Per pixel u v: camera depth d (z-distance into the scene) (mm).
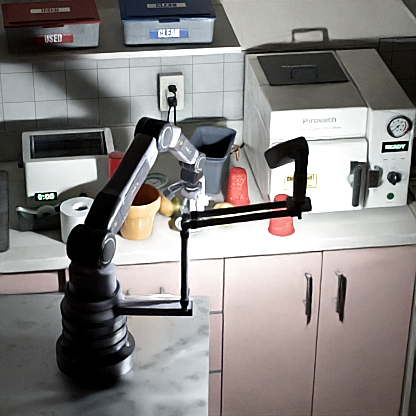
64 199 3648
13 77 3795
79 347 3061
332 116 3507
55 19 3396
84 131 3747
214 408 3812
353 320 3719
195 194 3462
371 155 3556
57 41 3415
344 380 3832
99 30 3568
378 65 3767
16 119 3867
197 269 3543
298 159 2831
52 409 2990
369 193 3621
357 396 3872
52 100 3853
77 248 2960
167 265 3521
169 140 3161
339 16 3861
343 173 3555
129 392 3050
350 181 3537
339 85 3636
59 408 2994
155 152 3127
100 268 2976
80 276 2983
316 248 3540
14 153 3913
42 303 3383
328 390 3843
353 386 3849
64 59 3414
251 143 3827
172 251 3474
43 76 3808
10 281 3493
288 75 3678
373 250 3600
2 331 3268
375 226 3595
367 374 3833
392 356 3811
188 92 3907
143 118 3151
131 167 3069
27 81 3808
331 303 3674
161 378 3100
